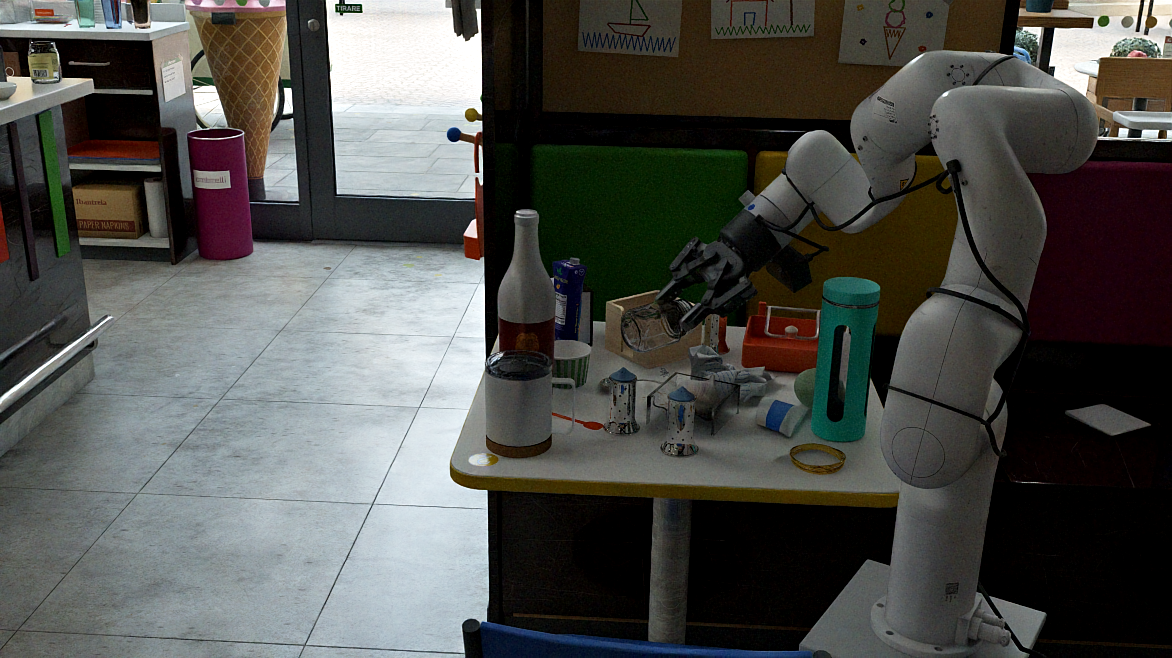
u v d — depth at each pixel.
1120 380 2.650
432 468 3.177
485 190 2.105
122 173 5.064
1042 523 2.263
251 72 5.482
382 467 3.177
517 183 2.437
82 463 3.168
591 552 2.344
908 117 1.287
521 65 2.429
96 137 5.016
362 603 2.572
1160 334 2.565
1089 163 2.455
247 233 4.937
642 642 1.690
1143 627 2.328
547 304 1.661
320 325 4.195
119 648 2.405
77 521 2.880
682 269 1.626
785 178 1.586
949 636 1.312
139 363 3.834
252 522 2.891
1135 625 2.327
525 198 2.598
